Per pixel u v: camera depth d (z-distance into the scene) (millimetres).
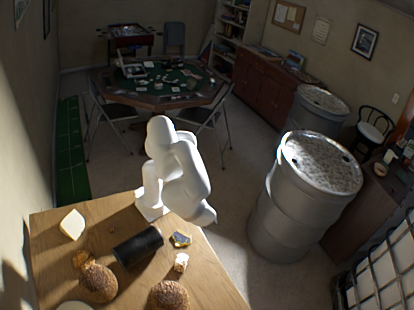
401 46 1669
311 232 1447
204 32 4841
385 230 2082
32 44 1487
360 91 2351
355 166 1460
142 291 793
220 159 2630
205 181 569
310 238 1500
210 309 776
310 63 2929
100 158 2363
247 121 3339
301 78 2731
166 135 655
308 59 2939
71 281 748
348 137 2663
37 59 1734
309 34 2783
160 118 687
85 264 803
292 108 2429
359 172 1387
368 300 1085
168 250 954
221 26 4148
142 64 2490
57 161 2210
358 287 1247
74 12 3277
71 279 755
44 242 841
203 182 560
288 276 1656
